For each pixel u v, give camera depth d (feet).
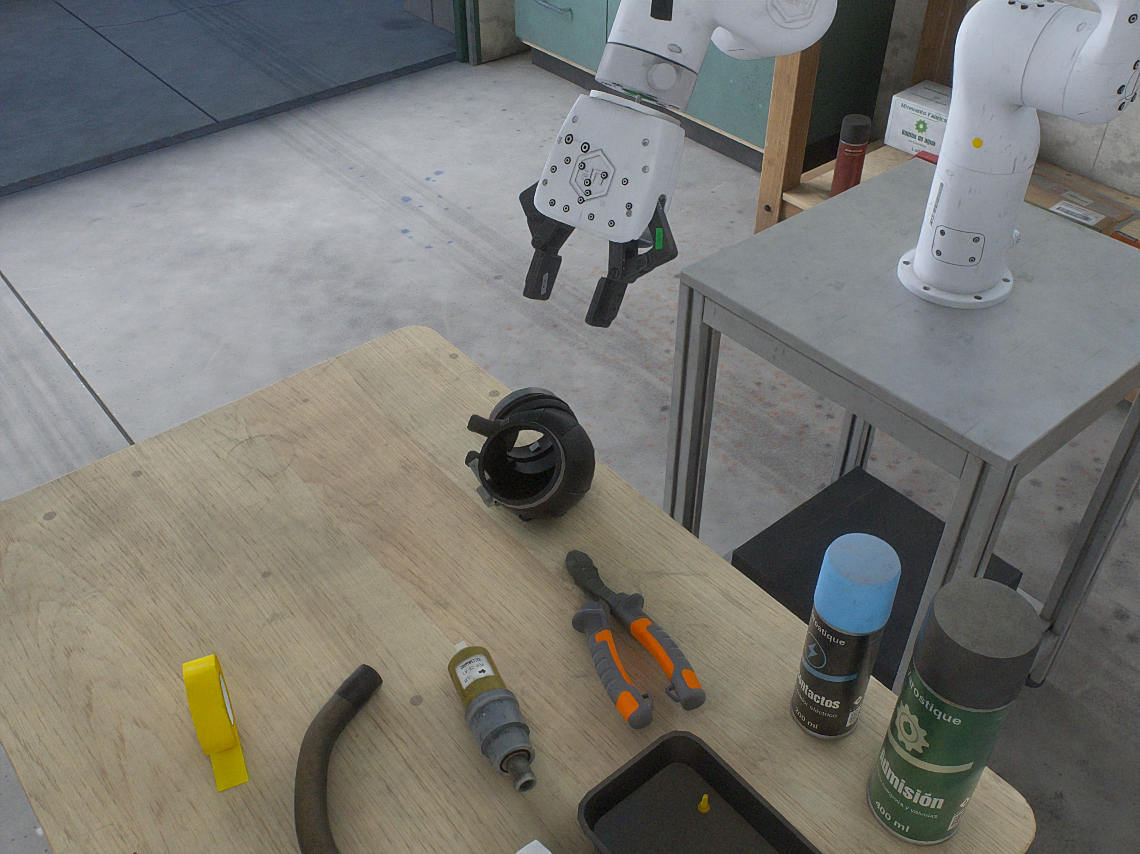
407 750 2.559
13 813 4.925
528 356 7.626
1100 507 4.622
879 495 5.332
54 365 7.581
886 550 2.286
